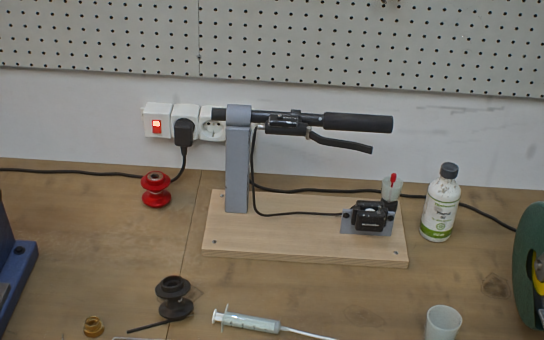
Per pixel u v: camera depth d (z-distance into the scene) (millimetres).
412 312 1147
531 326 1036
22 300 1128
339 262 1226
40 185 1370
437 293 1185
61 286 1157
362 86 1291
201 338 1084
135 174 1413
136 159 1436
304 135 1170
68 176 1397
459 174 1426
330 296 1168
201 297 1153
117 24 1239
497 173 1421
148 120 1333
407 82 1283
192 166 1440
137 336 1081
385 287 1191
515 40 1227
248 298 1156
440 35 1227
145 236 1266
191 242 1259
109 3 1216
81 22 1239
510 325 1134
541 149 1383
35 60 1286
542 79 1268
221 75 1290
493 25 1212
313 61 1266
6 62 1291
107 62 1283
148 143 1412
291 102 1344
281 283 1187
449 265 1241
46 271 1183
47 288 1152
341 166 1426
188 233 1279
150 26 1239
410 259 1249
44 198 1339
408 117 1353
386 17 1212
